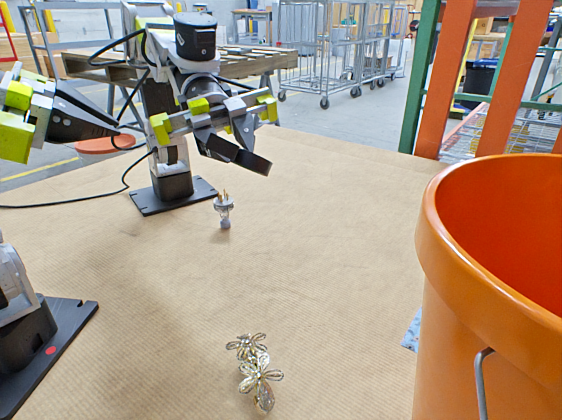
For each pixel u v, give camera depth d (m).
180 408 0.409
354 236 0.716
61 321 0.508
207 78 0.493
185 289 0.581
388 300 0.560
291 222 0.761
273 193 0.879
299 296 0.567
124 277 0.606
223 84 0.509
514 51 0.881
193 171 0.995
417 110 1.257
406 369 0.454
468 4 0.904
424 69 1.191
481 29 3.589
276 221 0.765
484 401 0.190
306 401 0.417
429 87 1.018
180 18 0.462
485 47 6.701
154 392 0.426
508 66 0.897
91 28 7.583
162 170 0.808
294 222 0.761
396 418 0.400
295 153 1.118
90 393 0.425
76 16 7.293
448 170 0.297
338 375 0.446
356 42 4.135
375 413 0.405
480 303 0.186
